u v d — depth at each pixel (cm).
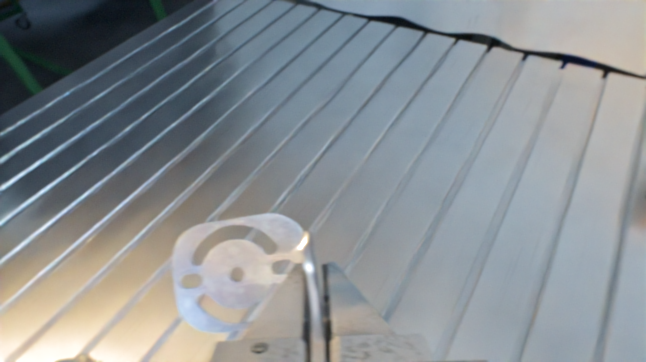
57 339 38.9
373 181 49.2
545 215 44.0
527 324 37.6
